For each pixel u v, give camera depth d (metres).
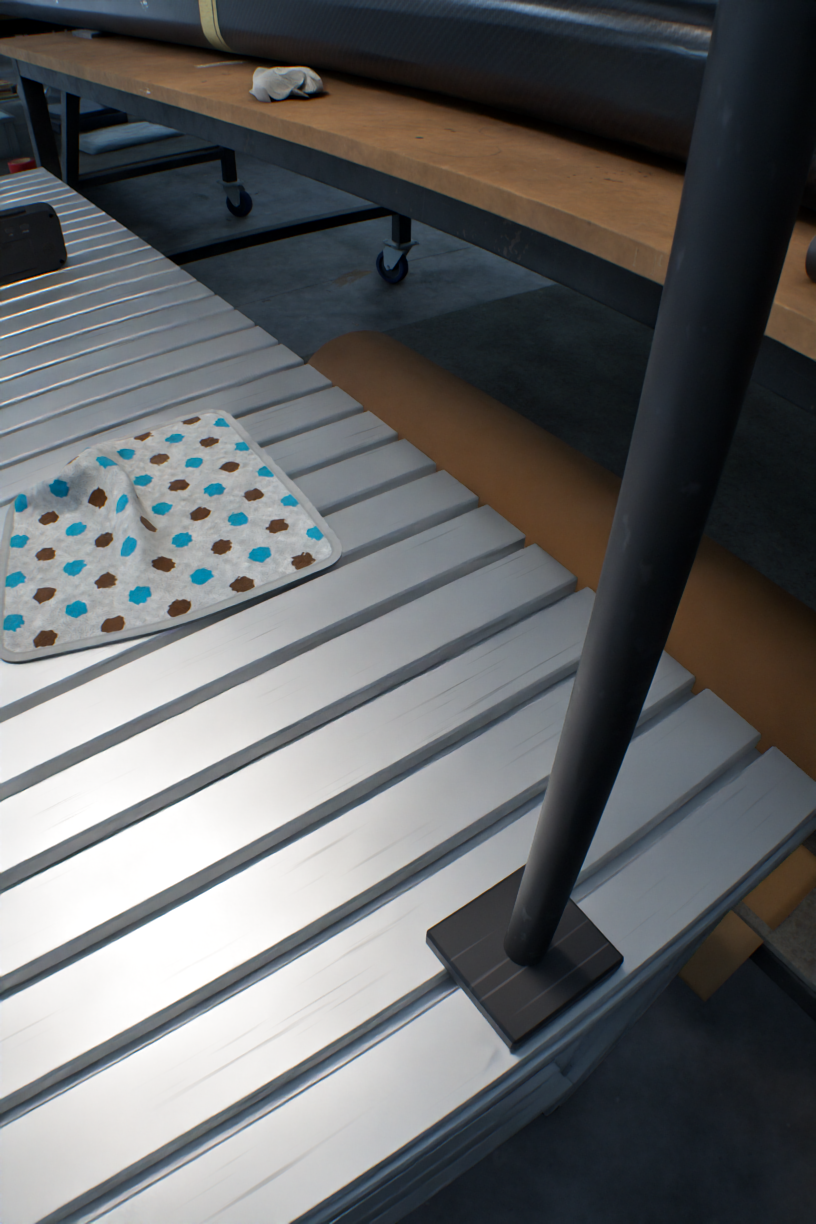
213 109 0.871
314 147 0.745
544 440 1.082
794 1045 0.981
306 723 0.408
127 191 3.583
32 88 1.589
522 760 0.391
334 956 0.319
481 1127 0.732
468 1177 0.870
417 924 0.330
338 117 0.765
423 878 0.359
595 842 0.360
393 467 0.561
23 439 0.583
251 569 0.479
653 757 0.394
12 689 0.410
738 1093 0.939
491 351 1.647
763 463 1.393
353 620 0.460
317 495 0.536
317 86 0.838
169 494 0.530
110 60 1.179
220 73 1.019
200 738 0.394
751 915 0.793
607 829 0.365
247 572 0.477
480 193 0.597
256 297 2.586
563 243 0.594
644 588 0.155
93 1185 0.249
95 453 0.515
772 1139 0.895
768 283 0.110
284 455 0.568
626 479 0.146
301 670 0.428
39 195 1.074
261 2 0.937
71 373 0.658
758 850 0.357
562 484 1.009
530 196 0.561
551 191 0.575
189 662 0.429
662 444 0.133
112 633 0.438
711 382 0.121
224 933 0.324
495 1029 0.296
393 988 0.310
